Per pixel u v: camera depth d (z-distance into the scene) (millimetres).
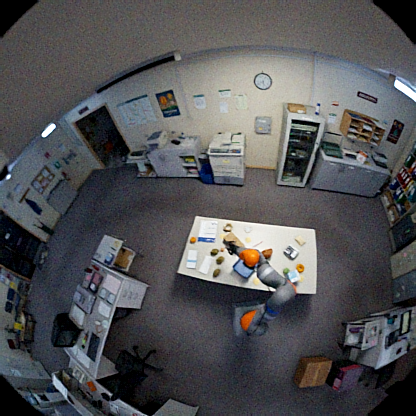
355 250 1870
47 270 2839
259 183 3203
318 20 132
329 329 1317
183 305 2070
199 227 2004
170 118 2960
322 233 2251
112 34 169
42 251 3335
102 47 220
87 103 2783
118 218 3416
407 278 829
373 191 2092
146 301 2177
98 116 5033
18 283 2115
